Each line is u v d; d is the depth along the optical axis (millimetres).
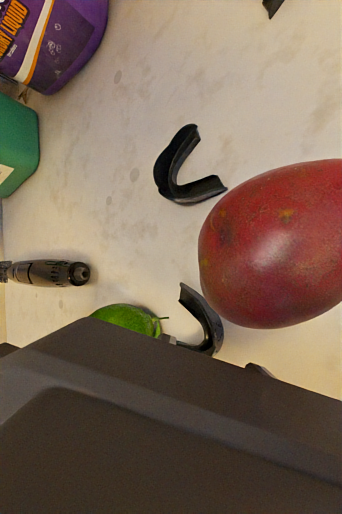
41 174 352
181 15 194
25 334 375
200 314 173
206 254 100
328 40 130
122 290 232
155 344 52
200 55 181
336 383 124
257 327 98
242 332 156
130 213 227
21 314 387
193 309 177
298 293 80
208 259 98
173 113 197
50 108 338
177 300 190
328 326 127
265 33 151
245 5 160
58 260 260
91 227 267
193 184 177
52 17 229
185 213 187
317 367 129
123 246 232
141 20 223
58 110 323
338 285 78
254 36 155
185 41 191
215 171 171
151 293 208
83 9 233
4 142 313
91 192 269
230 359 161
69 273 237
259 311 88
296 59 139
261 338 148
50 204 331
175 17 198
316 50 133
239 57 162
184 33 191
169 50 201
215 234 98
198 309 174
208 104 176
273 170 98
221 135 169
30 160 342
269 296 83
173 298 192
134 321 177
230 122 165
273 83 147
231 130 164
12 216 422
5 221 444
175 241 192
